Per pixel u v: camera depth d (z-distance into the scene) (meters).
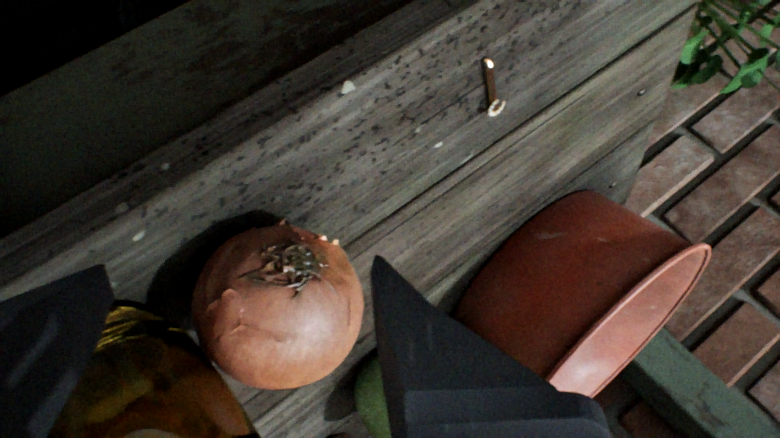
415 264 0.494
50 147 0.361
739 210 0.958
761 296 0.883
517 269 0.561
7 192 0.347
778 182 0.981
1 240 0.282
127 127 0.367
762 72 0.888
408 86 0.353
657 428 0.798
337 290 0.314
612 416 0.814
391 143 0.376
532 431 0.100
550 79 0.447
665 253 0.548
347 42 0.336
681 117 1.039
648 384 0.770
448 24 0.343
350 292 0.320
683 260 0.641
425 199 0.442
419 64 0.348
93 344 0.167
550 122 0.488
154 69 0.388
